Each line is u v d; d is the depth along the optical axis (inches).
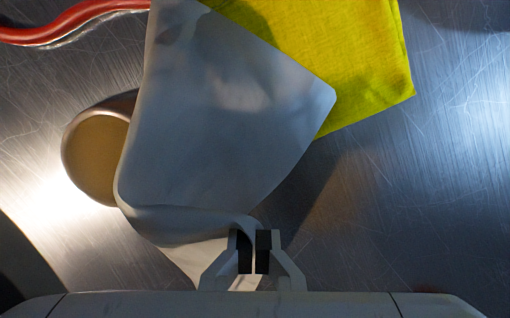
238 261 6.29
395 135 10.00
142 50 9.34
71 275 11.70
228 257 5.91
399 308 4.75
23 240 52.00
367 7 8.66
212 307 4.61
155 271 11.63
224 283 5.35
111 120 8.93
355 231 11.03
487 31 9.10
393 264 11.41
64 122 10.01
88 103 9.82
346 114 9.39
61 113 9.93
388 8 8.54
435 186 10.49
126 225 11.08
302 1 8.72
